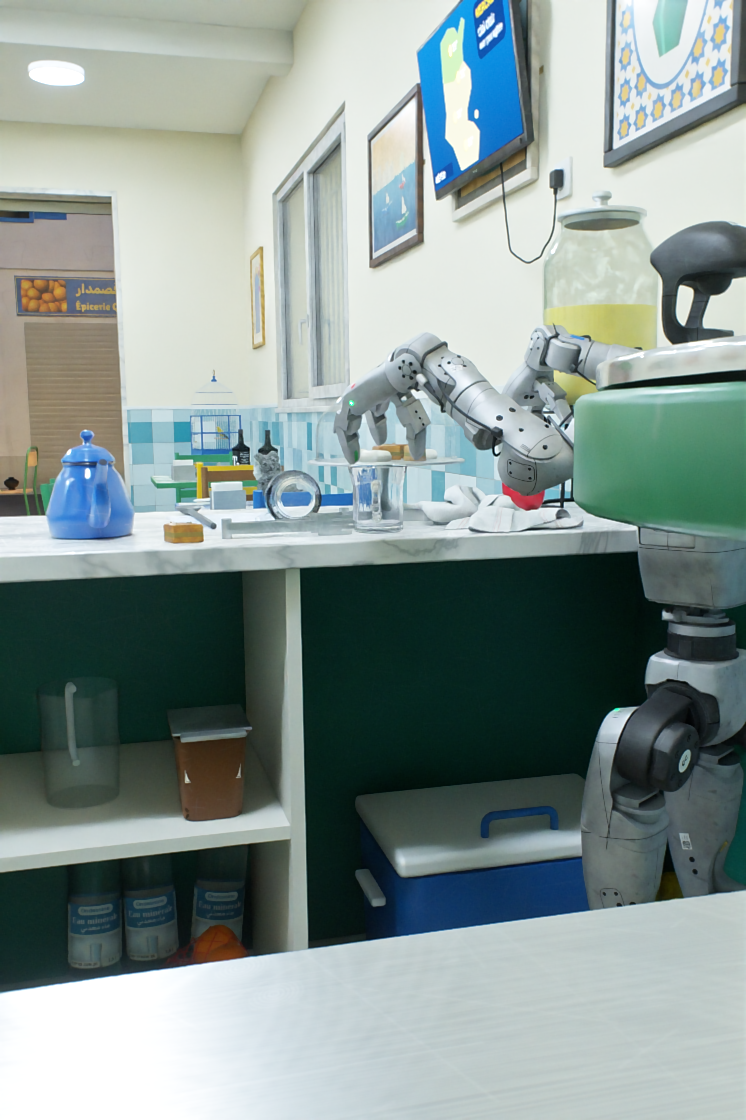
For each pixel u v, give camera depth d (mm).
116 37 5424
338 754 2002
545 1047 325
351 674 1990
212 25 5529
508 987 358
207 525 1642
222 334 7803
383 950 384
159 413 7760
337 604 1966
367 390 1332
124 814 1562
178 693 1913
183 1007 349
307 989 358
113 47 5426
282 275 6527
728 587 1356
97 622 1863
